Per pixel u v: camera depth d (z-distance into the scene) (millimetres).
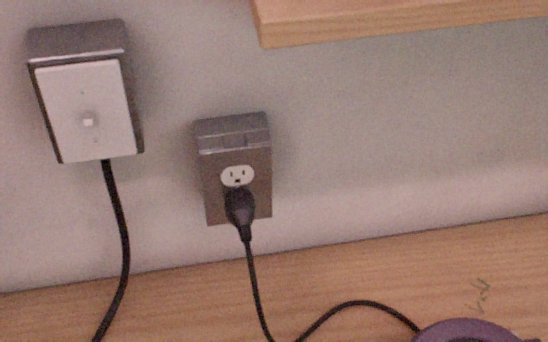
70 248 872
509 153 884
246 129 743
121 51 617
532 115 840
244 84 730
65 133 665
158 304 897
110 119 662
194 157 794
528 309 889
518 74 787
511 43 752
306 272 926
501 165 898
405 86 771
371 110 788
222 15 665
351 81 752
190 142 776
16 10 624
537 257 939
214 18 666
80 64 614
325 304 896
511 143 871
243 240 748
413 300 899
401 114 801
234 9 662
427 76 766
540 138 873
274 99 752
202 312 890
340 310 890
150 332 872
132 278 922
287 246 945
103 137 676
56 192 797
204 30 673
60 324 880
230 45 691
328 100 766
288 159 823
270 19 403
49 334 871
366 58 733
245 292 908
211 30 675
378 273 925
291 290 909
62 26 637
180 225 876
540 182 938
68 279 916
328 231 937
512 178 922
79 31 632
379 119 801
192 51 689
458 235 963
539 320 879
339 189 878
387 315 885
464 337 719
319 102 766
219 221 805
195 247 913
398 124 812
